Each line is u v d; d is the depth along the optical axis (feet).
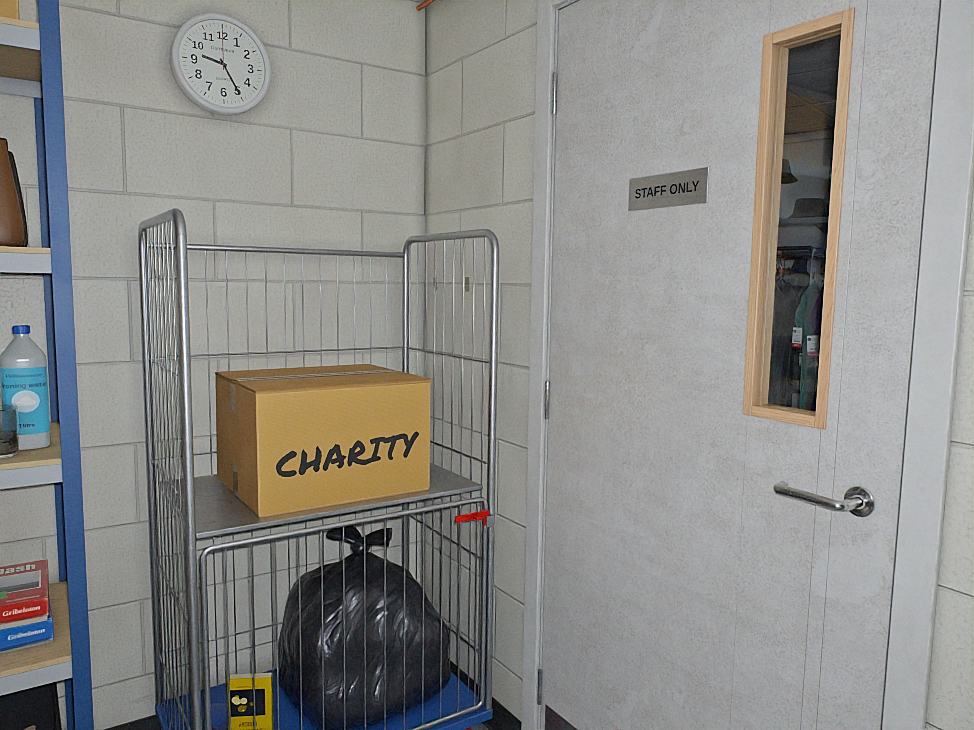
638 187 5.182
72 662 5.013
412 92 7.609
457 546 7.606
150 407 6.295
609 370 5.541
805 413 4.218
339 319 7.413
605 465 5.631
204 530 5.199
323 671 5.697
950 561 3.558
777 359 9.591
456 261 7.343
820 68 10.338
